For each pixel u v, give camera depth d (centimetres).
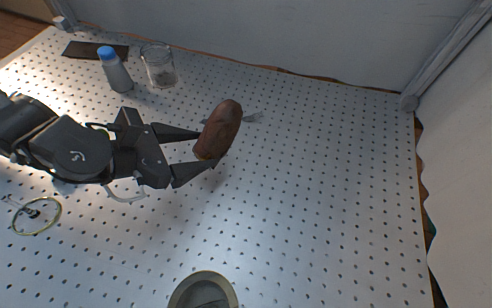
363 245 51.0
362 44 67.5
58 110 69.2
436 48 64.1
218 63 81.6
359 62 70.8
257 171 59.7
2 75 75.7
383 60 69.1
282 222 53.0
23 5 197.5
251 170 59.8
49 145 30.6
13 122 33.9
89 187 57.1
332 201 55.8
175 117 68.8
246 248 50.1
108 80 71.3
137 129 36.6
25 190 56.8
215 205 54.9
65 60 80.2
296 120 68.7
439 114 62.6
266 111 70.4
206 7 72.9
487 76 50.5
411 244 51.4
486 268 40.0
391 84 73.9
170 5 75.8
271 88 75.6
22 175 58.7
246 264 48.6
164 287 46.5
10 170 59.4
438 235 51.4
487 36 54.0
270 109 70.9
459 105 54.4
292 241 51.0
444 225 51.3
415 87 68.1
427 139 60.3
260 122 68.5
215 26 76.4
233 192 56.6
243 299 45.6
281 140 64.9
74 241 50.9
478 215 44.6
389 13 60.5
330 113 70.2
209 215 53.6
